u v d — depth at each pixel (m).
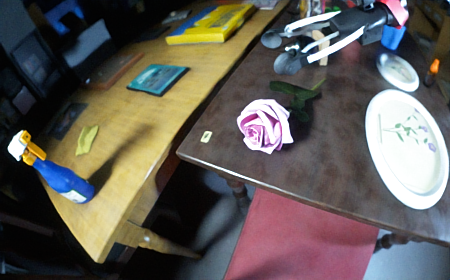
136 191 0.368
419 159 0.279
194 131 0.437
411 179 0.265
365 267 0.405
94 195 0.380
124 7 3.779
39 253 0.404
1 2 0.473
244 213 0.791
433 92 0.371
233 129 0.418
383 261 0.736
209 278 0.898
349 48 0.536
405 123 0.330
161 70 0.589
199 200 1.160
